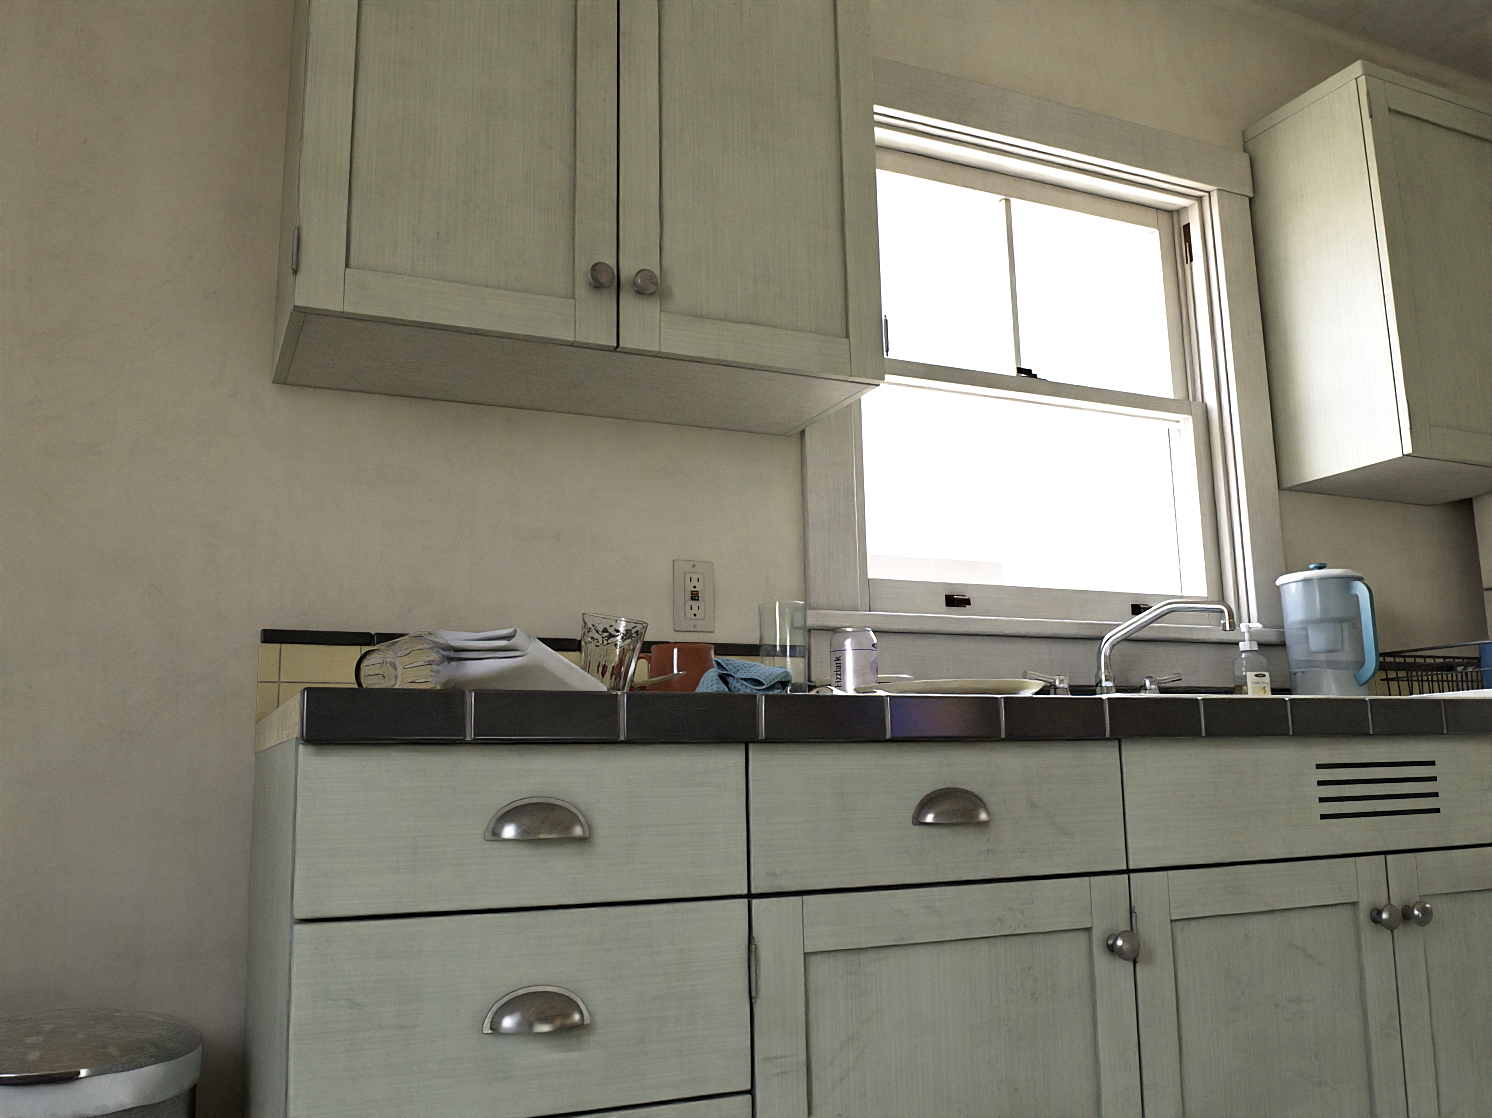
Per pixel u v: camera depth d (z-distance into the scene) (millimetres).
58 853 1582
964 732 1404
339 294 1531
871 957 1344
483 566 1876
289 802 1172
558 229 1676
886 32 2369
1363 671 2302
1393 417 2353
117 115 1762
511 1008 1158
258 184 1830
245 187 1821
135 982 1594
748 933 1284
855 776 1364
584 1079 1189
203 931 1637
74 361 1686
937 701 1396
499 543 1892
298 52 1711
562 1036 1187
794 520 2109
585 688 1332
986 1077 1378
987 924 1402
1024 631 2207
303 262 1519
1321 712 1640
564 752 1235
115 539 1672
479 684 1388
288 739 1217
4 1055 1249
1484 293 2505
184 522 1712
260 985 1399
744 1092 1263
